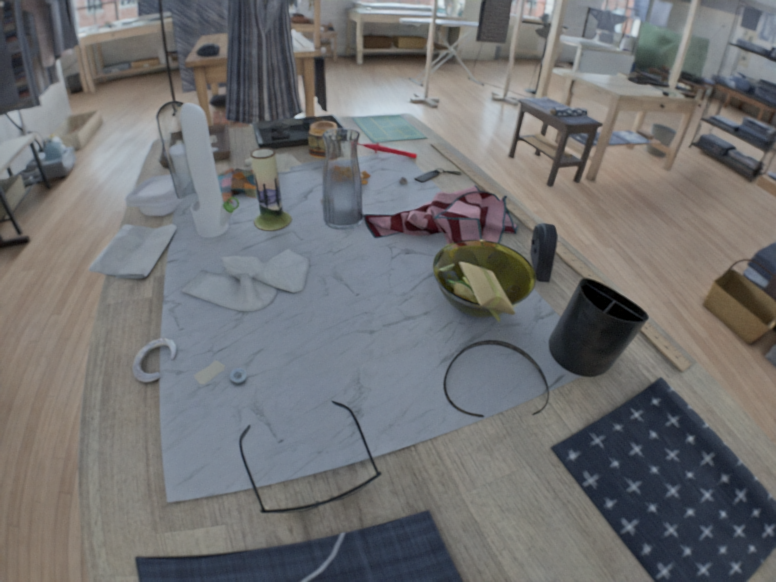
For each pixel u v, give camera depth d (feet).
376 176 3.219
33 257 5.361
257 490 1.093
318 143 3.354
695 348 4.976
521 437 1.447
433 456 1.365
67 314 4.523
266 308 1.936
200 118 1.947
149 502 1.035
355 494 1.211
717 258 6.985
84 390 1.358
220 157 3.296
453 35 21.601
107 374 1.458
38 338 4.058
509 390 1.640
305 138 3.581
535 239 2.294
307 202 2.811
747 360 4.733
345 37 20.015
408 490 1.241
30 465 2.599
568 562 0.994
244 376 1.548
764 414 3.888
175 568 0.837
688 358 1.802
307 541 1.026
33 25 6.891
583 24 24.941
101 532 0.866
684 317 5.528
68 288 4.936
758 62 20.860
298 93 5.810
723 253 7.159
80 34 13.124
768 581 0.690
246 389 1.530
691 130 15.230
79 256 5.571
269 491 1.177
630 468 1.290
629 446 1.377
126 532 0.904
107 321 1.710
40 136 8.523
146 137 9.901
